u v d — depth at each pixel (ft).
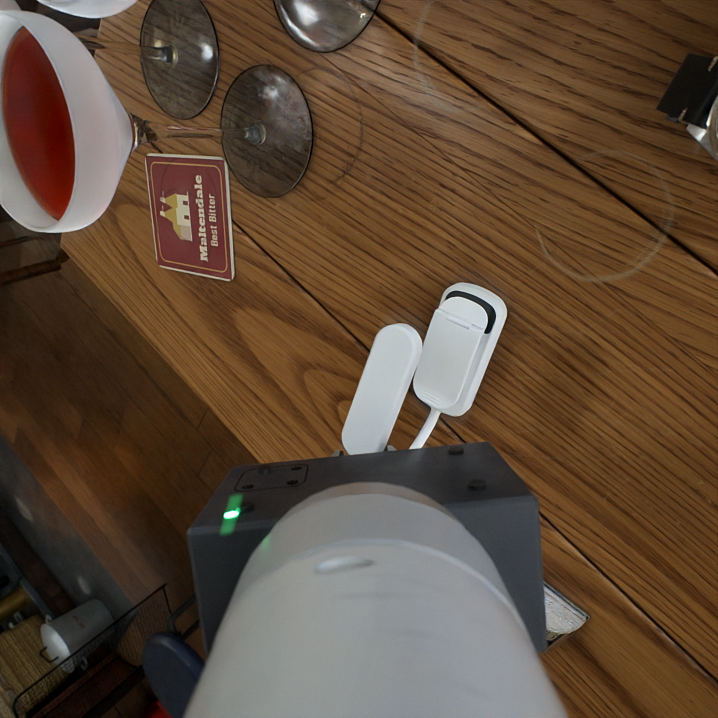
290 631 0.302
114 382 6.522
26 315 7.193
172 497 6.611
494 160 1.016
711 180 0.850
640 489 1.057
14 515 9.650
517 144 0.986
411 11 1.016
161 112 1.437
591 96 0.902
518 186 1.007
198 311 1.601
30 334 7.294
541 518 1.198
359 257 1.241
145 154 1.519
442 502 0.542
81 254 1.836
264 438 1.615
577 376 1.056
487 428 1.198
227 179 1.377
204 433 5.856
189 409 5.869
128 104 1.494
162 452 6.422
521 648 0.330
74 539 8.549
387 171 1.139
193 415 5.863
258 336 1.497
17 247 6.782
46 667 8.732
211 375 1.659
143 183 1.560
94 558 8.372
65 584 9.344
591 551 1.153
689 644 1.099
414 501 0.476
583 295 1.004
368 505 0.452
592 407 1.058
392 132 1.107
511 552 0.539
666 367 0.965
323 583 0.341
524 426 1.148
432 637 0.286
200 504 6.324
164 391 6.018
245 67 1.251
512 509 0.533
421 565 0.363
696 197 0.867
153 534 7.151
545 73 0.928
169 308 1.670
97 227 1.742
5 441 8.866
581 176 0.947
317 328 1.374
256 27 1.204
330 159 1.204
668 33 0.824
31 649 8.791
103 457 7.245
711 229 0.869
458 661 0.272
